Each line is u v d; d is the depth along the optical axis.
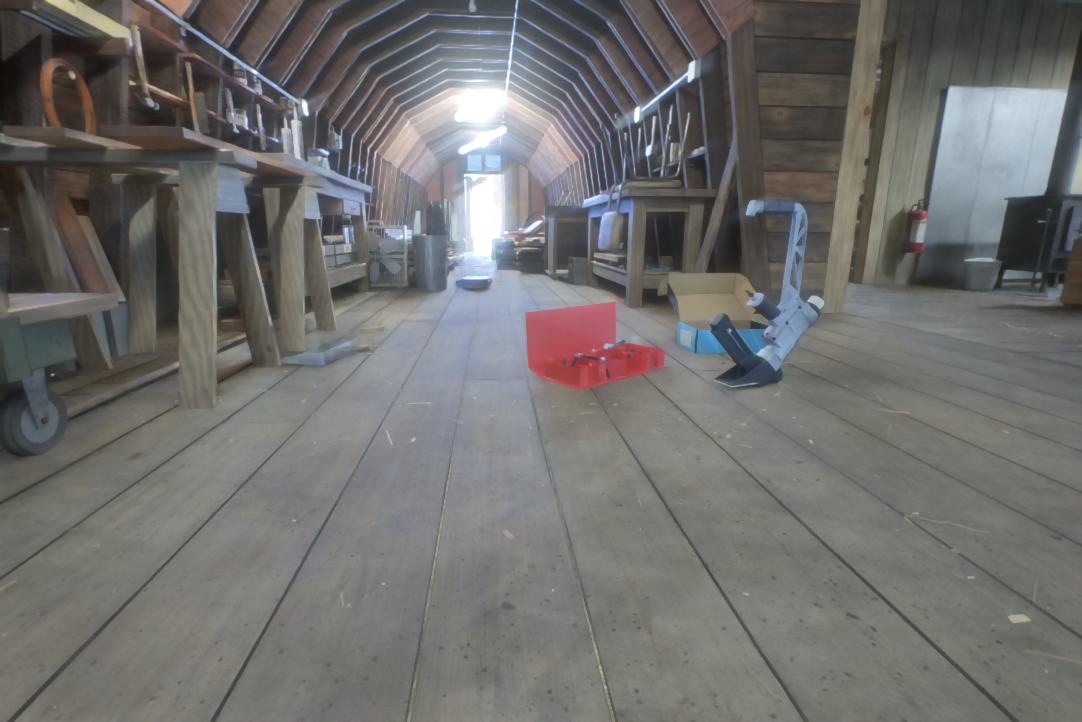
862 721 0.523
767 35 2.800
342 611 0.674
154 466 1.089
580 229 6.475
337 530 0.857
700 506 0.934
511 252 6.771
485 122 9.179
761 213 1.548
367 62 4.857
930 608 0.681
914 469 1.083
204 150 1.453
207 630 0.640
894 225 4.933
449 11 4.500
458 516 0.900
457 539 0.832
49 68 1.803
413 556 0.789
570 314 1.901
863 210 4.981
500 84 6.835
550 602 0.691
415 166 9.680
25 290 2.014
